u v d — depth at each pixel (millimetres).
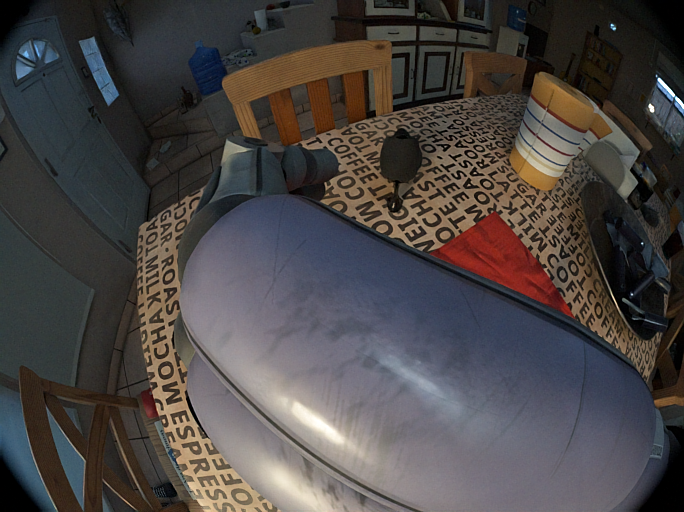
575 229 349
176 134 1909
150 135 1969
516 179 425
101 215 960
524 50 1789
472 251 351
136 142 1626
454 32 1375
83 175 807
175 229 432
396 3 1242
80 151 771
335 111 2008
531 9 1407
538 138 336
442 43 1450
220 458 222
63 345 560
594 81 1530
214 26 1442
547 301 291
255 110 1826
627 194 330
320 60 446
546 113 286
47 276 516
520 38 1592
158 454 422
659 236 283
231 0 1276
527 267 325
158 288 365
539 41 1828
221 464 216
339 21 1349
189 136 1848
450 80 1842
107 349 909
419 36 1368
